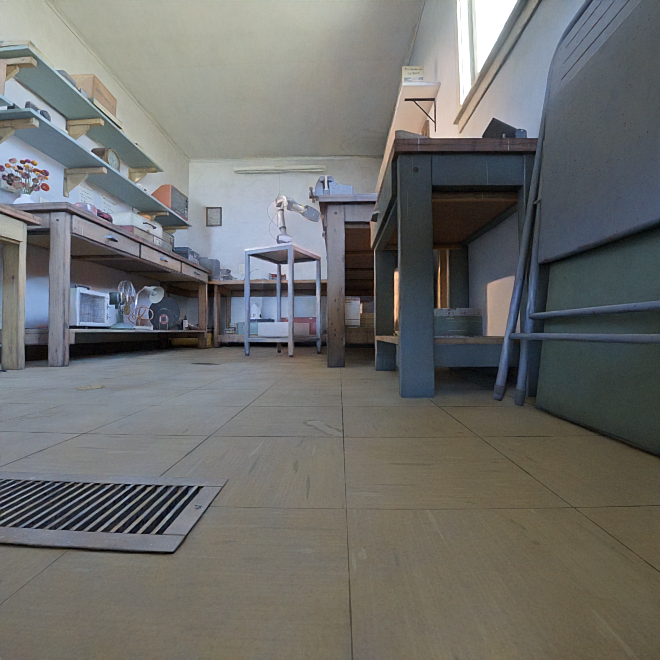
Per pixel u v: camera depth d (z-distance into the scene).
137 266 2.752
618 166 0.518
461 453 0.477
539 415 0.685
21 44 1.721
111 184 2.582
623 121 0.511
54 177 2.227
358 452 0.486
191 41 2.498
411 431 0.586
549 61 0.897
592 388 0.563
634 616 0.193
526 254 0.773
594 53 0.586
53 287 1.702
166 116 3.400
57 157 2.154
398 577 0.234
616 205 0.518
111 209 2.820
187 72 2.812
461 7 1.536
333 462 0.448
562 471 0.408
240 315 4.263
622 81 0.516
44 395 0.917
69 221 1.732
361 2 2.204
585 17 0.664
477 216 1.137
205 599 0.214
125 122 2.991
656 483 0.367
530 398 0.860
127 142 2.619
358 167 4.250
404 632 0.189
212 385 1.106
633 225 0.483
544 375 0.702
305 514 0.319
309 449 0.499
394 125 2.255
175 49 2.568
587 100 0.600
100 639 0.182
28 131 1.857
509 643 0.180
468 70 1.530
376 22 2.356
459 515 0.314
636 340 0.424
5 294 1.546
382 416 0.693
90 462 0.443
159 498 0.343
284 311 4.247
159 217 3.356
